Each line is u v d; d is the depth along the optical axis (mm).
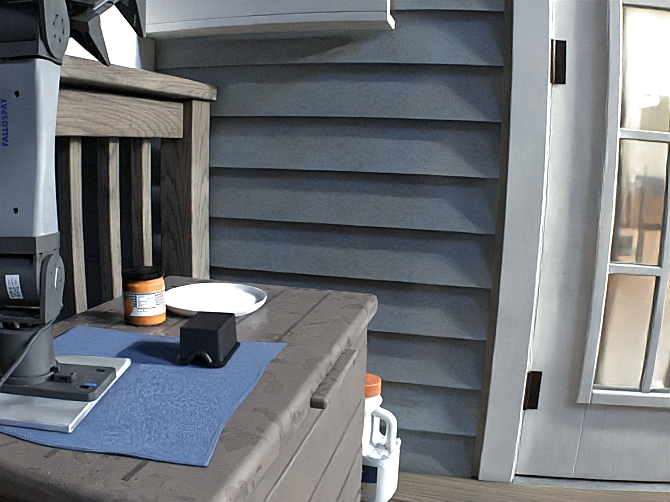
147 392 597
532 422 1357
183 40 1382
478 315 1326
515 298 1292
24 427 490
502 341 1314
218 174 1420
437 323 1349
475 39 1226
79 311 1038
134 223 1253
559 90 1221
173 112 1261
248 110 1367
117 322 833
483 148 1263
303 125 1351
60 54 554
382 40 1272
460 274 1318
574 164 1240
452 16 1233
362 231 1361
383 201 1334
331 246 1381
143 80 1051
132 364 673
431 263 1331
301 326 858
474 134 1265
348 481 964
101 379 576
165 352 721
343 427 908
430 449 1409
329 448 801
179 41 1384
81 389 547
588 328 1284
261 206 1401
